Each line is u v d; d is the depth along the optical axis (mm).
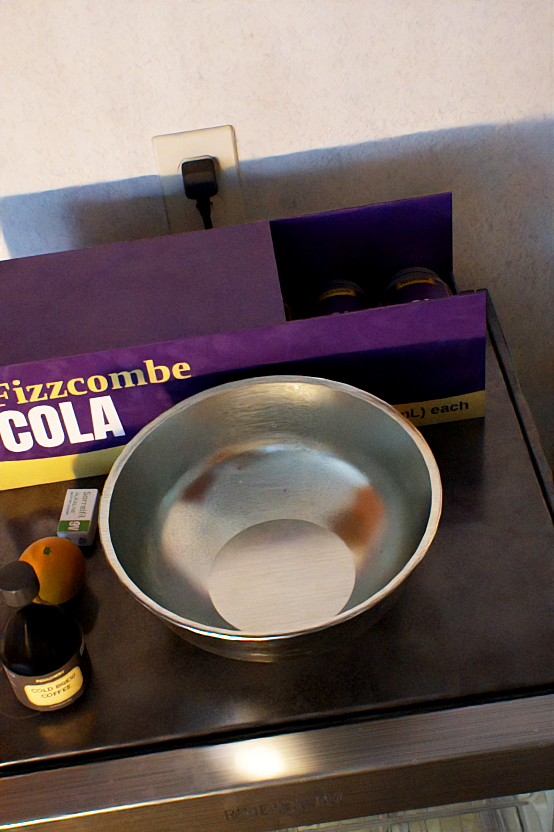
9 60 1071
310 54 1095
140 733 923
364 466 1017
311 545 1016
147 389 1034
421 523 941
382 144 1163
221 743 914
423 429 1093
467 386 1069
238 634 857
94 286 1057
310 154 1162
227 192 1173
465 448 1074
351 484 1023
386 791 910
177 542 1007
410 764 890
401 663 940
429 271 1142
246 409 1025
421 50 1103
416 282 1116
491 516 1023
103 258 1081
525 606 962
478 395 1077
